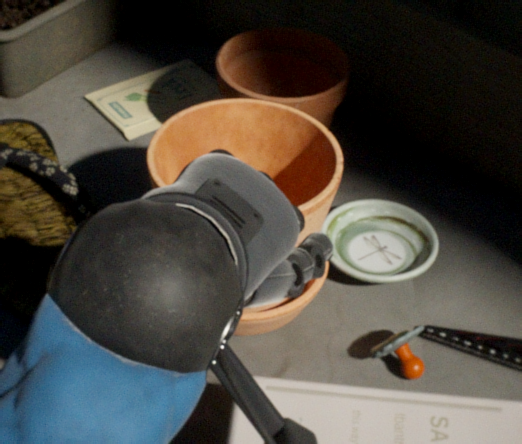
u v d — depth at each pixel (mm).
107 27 1155
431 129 1057
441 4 1089
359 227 966
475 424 727
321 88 1030
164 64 1157
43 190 973
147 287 411
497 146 1015
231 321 432
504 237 983
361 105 1101
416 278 940
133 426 403
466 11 1074
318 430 718
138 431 404
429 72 1026
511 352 869
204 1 1176
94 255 418
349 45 1074
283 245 579
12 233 927
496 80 981
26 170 991
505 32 1055
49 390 397
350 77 1093
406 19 1014
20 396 403
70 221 942
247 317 851
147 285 411
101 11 1131
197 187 560
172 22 1218
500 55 965
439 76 1021
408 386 852
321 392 742
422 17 1002
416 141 1077
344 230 961
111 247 416
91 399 399
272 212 582
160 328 413
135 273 411
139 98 1099
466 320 906
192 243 423
